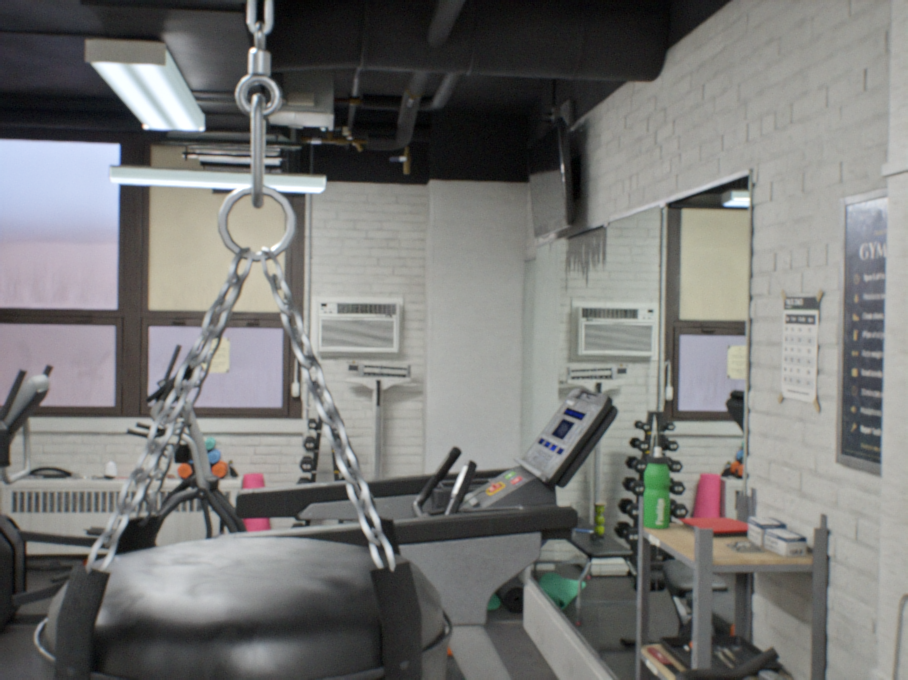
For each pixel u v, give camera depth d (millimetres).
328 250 8257
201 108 4808
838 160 2795
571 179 5329
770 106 3218
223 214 957
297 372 8320
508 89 7258
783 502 3086
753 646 3187
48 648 883
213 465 8019
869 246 2598
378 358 8317
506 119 8106
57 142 8123
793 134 3057
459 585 3394
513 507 3659
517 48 4116
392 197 8311
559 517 3427
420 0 4019
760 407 3258
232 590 860
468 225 8082
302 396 8237
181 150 8220
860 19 2688
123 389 8164
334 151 8251
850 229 2693
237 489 7958
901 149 2019
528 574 7530
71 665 828
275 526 8244
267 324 8284
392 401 8339
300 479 7989
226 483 7942
